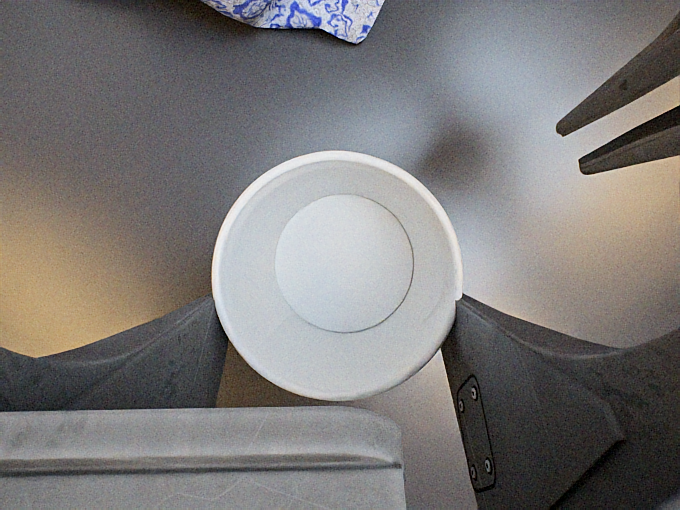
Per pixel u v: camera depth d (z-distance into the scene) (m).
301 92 0.247
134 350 0.090
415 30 0.250
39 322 0.240
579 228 0.258
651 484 0.060
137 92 0.241
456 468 0.255
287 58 0.246
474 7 0.252
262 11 0.219
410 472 0.254
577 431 0.074
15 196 0.238
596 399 0.069
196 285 0.245
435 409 0.254
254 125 0.245
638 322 0.261
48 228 0.239
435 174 0.252
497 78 0.253
